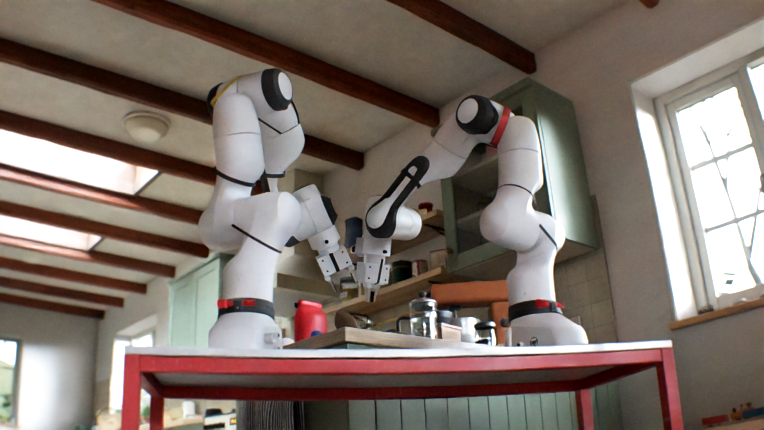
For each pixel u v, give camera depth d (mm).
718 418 1949
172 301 5241
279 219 1469
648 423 2449
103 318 7516
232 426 3598
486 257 2853
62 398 7076
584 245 2746
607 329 2678
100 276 6320
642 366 1466
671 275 2537
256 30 3053
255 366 1223
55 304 7176
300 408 1827
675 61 2696
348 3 2914
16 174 4102
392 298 3540
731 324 2287
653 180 2693
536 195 2717
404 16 3017
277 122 1721
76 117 3636
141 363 1182
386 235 1902
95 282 6268
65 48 3041
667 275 2537
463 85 3575
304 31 3083
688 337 2408
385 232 1893
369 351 1275
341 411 1748
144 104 3385
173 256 5884
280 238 1488
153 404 1523
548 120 2853
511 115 1821
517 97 2909
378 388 1649
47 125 3649
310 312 2184
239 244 1530
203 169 4272
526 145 1696
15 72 3174
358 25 3063
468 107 1759
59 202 4693
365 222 1930
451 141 1871
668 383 1370
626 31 2917
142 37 3028
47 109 3530
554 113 2908
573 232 2698
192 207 4901
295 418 1834
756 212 2517
